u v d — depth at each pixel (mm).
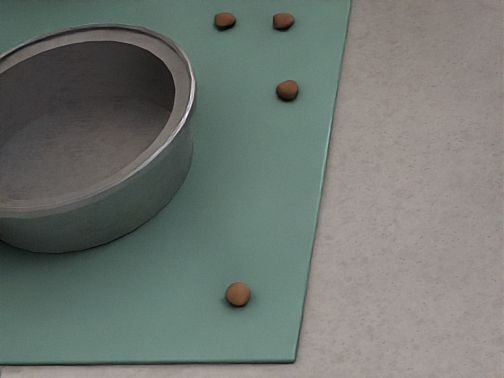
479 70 628
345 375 524
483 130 599
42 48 661
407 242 564
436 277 547
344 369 526
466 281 541
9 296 602
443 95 622
